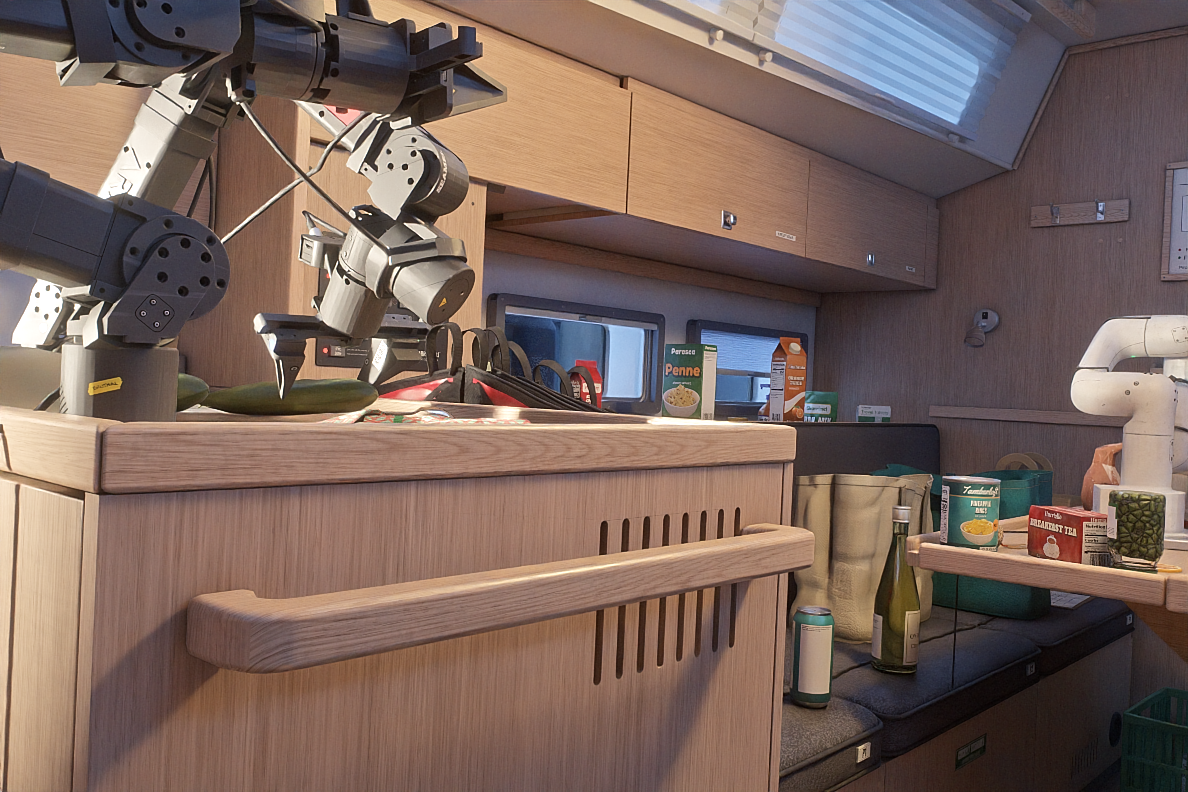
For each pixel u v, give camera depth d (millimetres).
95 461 476
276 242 1516
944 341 3138
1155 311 2749
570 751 729
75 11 538
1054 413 2907
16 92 1415
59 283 573
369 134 884
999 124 2856
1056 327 2918
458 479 642
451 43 638
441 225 1723
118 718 489
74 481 491
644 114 2081
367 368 1015
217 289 593
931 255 3121
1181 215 2710
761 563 791
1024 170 2990
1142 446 1791
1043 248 2948
